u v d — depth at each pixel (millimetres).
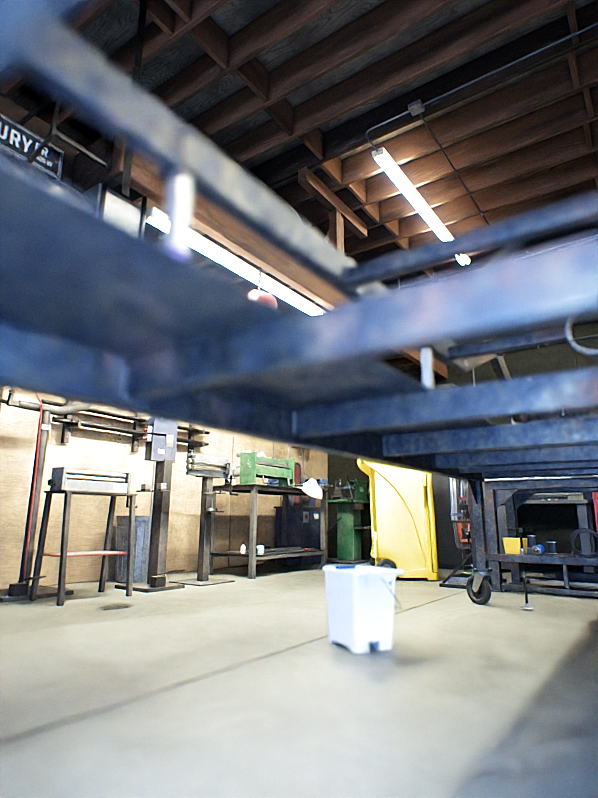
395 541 5084
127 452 5130
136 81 3142
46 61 822
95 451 4841
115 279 893
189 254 4255
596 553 3972
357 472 7804
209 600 3659
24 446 4308
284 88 3946
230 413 1637
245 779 1159
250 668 2015
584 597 4005
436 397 1616
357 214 5861
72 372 1207
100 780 1148
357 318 946
